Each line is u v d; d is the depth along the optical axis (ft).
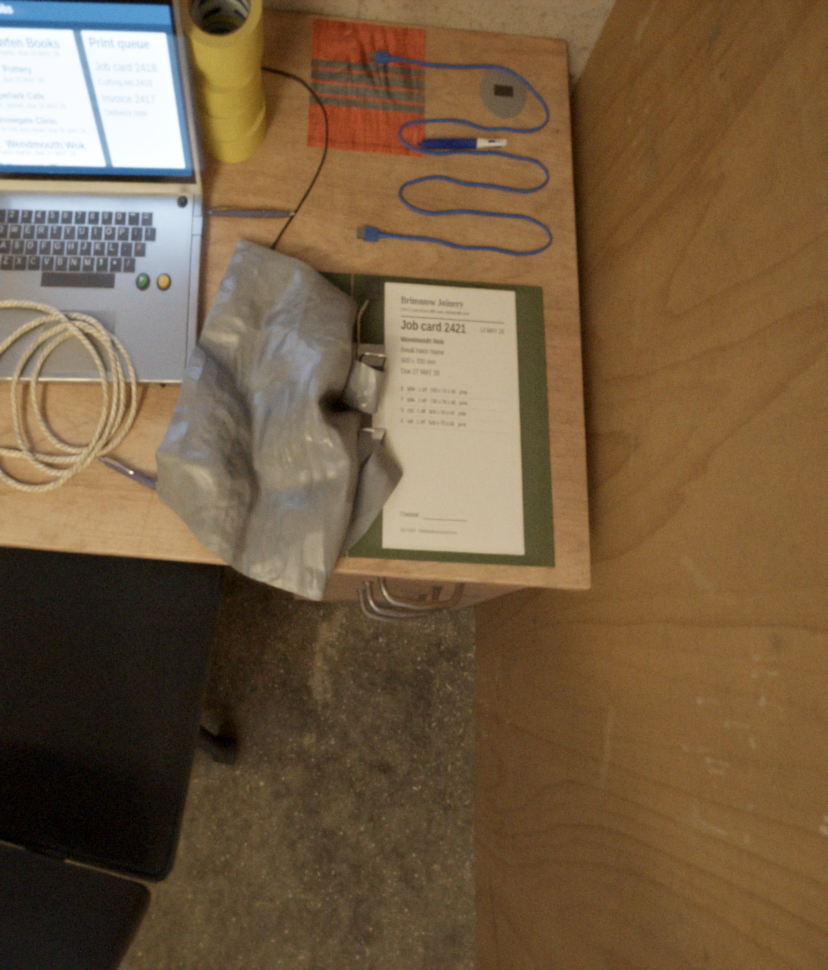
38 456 2.637
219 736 4.640
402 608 4.998
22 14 2.290
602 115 3.094
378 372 2.572
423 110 3.073
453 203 2.982
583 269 3.244
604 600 2.847
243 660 4.872
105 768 3.252
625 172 2.831
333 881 4.582
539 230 2.971
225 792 4.676
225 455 2.516
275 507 2.538
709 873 2.023
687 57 2.374
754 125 1.982
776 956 1.719
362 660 4.907
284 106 3.052
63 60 2.414
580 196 3.320
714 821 2.013
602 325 2.998
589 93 3.259
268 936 4.493
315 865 4.600
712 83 2.211
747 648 1.905
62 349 2.695
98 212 2.827
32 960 2.297
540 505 2.695
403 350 2.790
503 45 3.176
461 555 2.639
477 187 3.004
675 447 2.343
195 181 2.817
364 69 3.108
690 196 2.317
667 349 2.428
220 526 2.459
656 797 2.349
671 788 2.257
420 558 2.629
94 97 2.524
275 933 4.499
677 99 2.431
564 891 3.100
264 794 4.684
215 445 2.511
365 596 4.331
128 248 2.797
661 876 2.289
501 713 4.224
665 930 2.245
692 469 2.231
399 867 4.618
